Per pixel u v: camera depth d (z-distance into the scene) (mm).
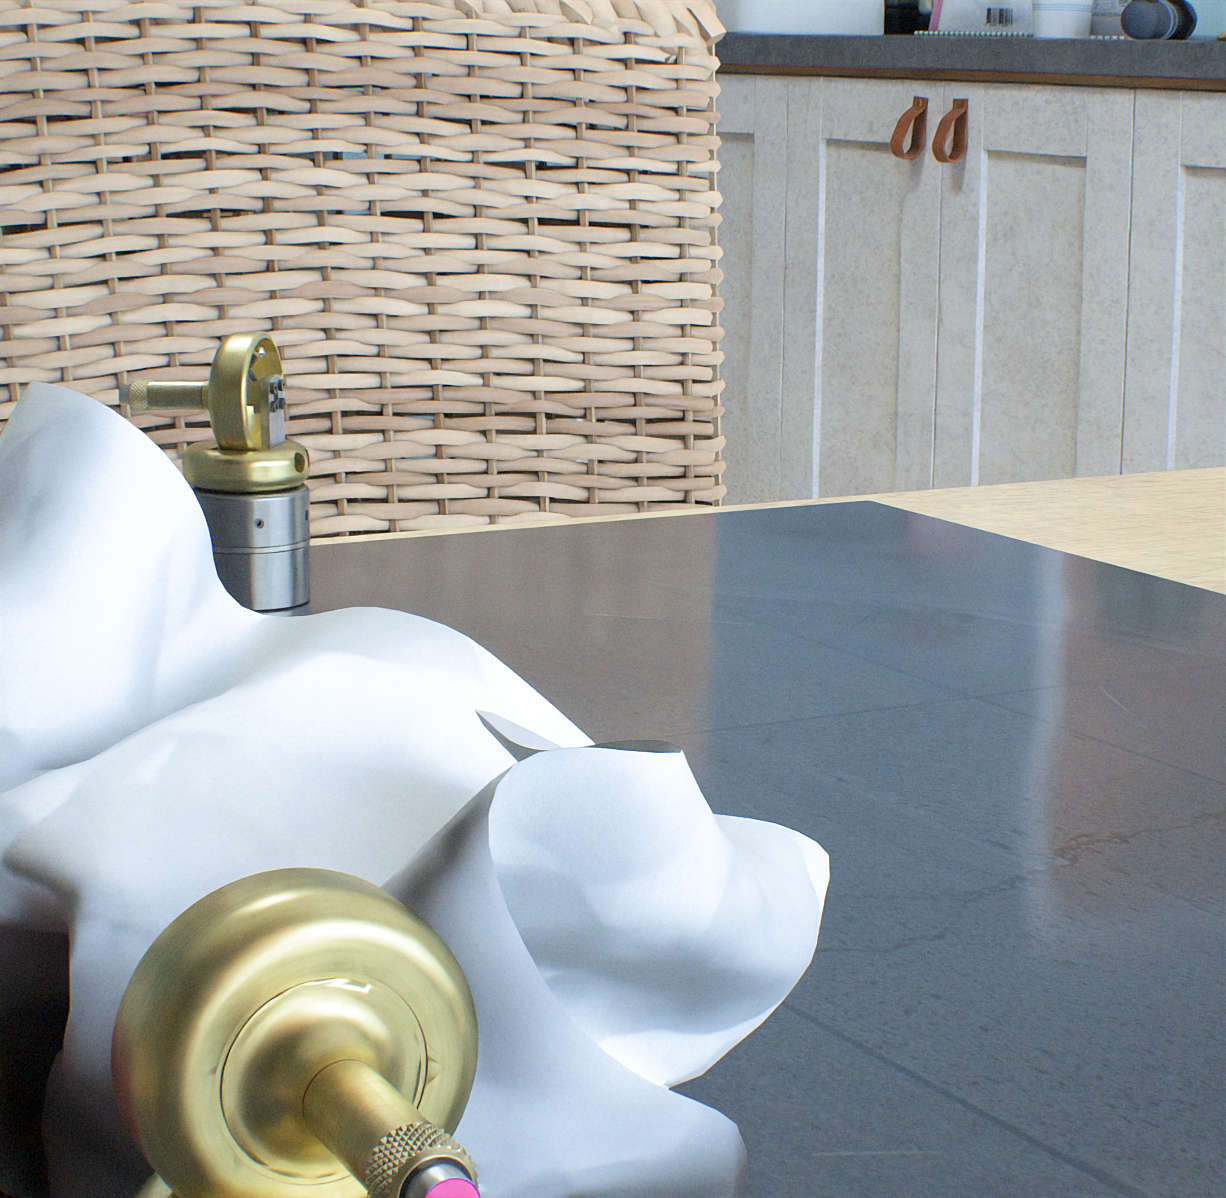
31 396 379
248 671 371
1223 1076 424
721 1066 428
